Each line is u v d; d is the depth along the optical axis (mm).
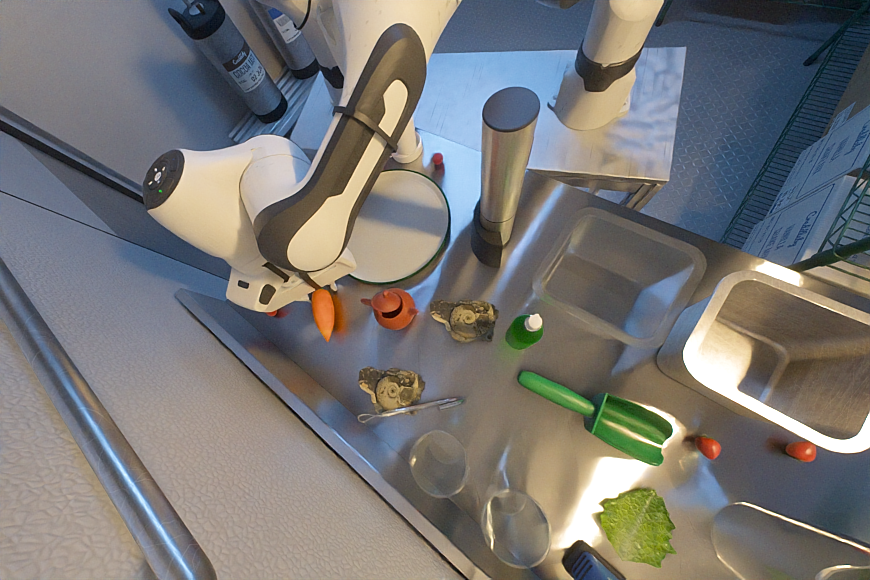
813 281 402
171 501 213
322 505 303
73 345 290
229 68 1424
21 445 187
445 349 493
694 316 379
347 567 254
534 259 499
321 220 276
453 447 450
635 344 431
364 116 234
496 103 276
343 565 254
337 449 391
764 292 341
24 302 200
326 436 399
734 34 1440
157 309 471
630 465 394
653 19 490
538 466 418
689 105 1396
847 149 844
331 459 390
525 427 435
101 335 330
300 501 289
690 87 1419
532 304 480
